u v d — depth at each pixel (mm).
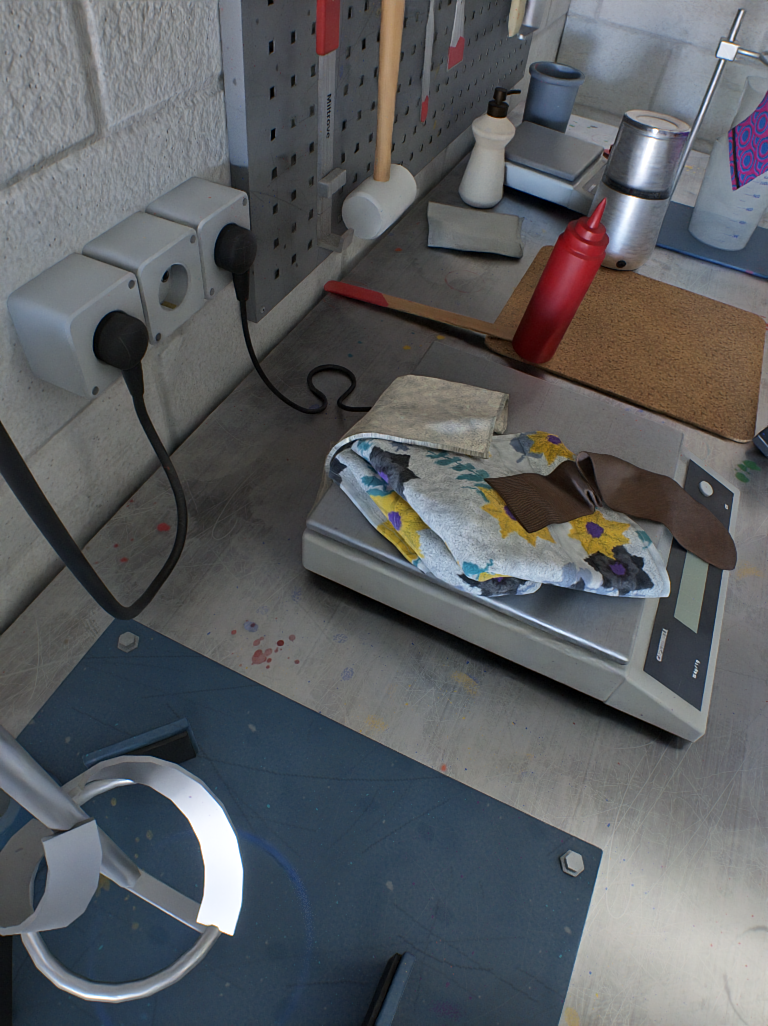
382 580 556
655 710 520
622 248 954
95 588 319
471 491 520
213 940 233
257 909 427
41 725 487
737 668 590
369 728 524
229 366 772
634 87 1660
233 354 770
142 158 513
